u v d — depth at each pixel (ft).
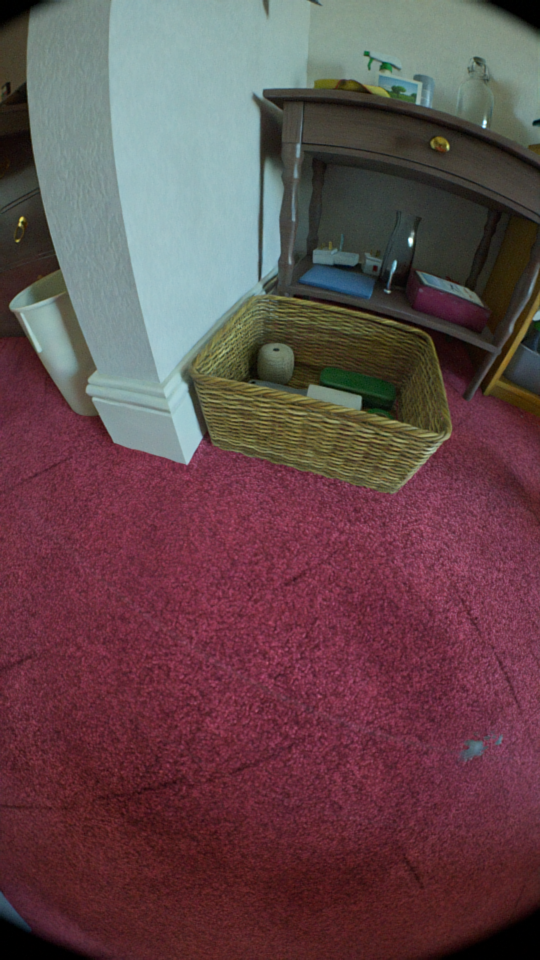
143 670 1.000
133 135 0.440
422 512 1.471
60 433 1.742
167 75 0.318
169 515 1.433
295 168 1.140
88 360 1.466
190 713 0.911
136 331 1.012
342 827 0.577
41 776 0.579
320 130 0.886
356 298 1.781
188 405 1.409
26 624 1.031
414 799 0.622
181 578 1.253
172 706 0.921
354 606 1.195
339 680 1.007
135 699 0.920
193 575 1.265
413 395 1.632
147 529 1.383
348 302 1.806
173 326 1.160
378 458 1.294
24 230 1.432
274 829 0.587
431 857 0.356
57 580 1.188
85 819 0.491
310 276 1.916
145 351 1.088
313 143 0.971
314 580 1.267
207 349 1.336
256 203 1.410
